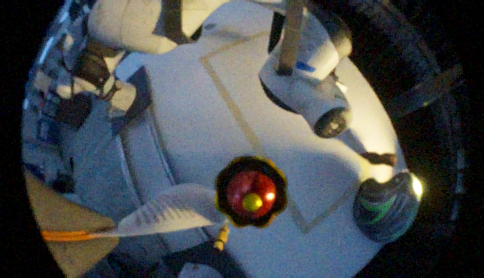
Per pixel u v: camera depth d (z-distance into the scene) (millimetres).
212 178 442
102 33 68
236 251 385
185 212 83
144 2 67
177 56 558
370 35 487
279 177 111
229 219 99
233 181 95
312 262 361
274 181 129
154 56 572
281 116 481
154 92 518
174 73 535
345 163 441
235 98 499
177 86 518
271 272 360
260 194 83
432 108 347
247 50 550
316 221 401
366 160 439
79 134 1342
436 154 263
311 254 371
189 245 388
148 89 484
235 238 397
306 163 446
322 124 176
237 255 381
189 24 115
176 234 397
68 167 1195
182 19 96
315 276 340
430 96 336
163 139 472
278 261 371
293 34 127
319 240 383
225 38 572
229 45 559
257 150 458
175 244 387
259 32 579
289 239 391
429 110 324
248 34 576
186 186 146
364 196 343
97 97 319
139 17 77
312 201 418
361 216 317
